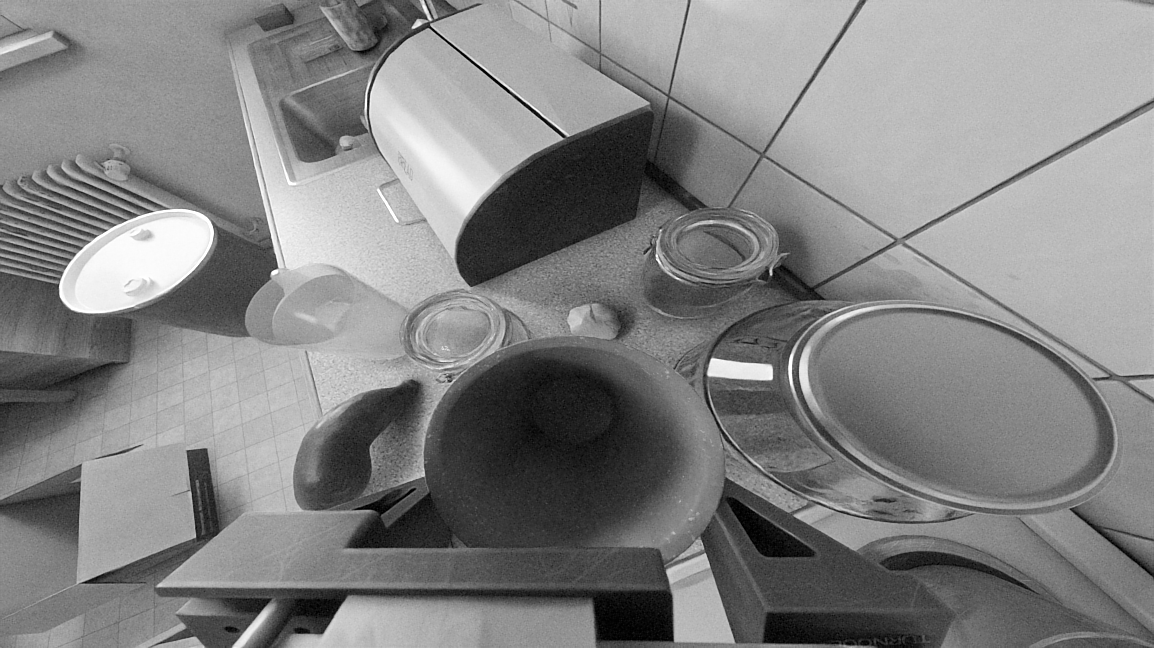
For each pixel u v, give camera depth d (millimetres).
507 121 312
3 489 1334
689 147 382
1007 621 188
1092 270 175
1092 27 135
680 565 279
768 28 238
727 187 368
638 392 130
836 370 144
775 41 239
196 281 785
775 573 67
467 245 351
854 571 66
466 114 336
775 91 260
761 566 69
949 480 122
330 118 827
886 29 187
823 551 71
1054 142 161
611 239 443
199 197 1384
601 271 423
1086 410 126
